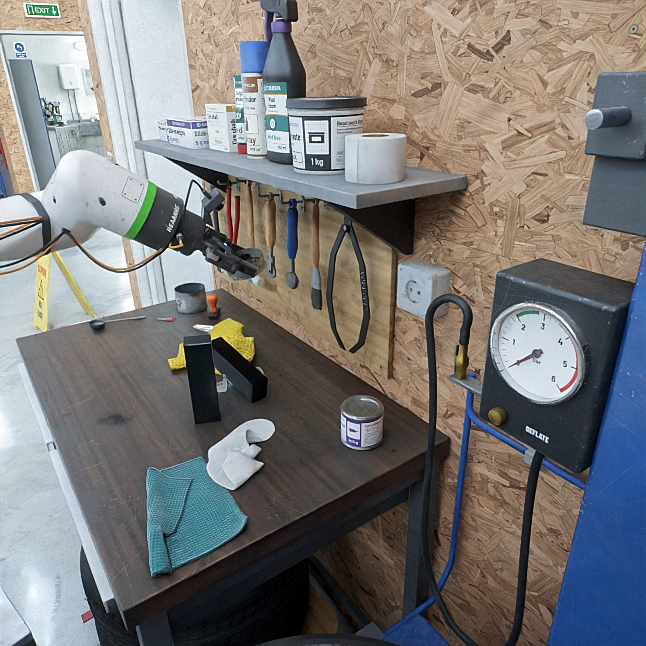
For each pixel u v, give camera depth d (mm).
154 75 2322
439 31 788
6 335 3513
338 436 1010
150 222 856
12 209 843
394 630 952
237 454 912
